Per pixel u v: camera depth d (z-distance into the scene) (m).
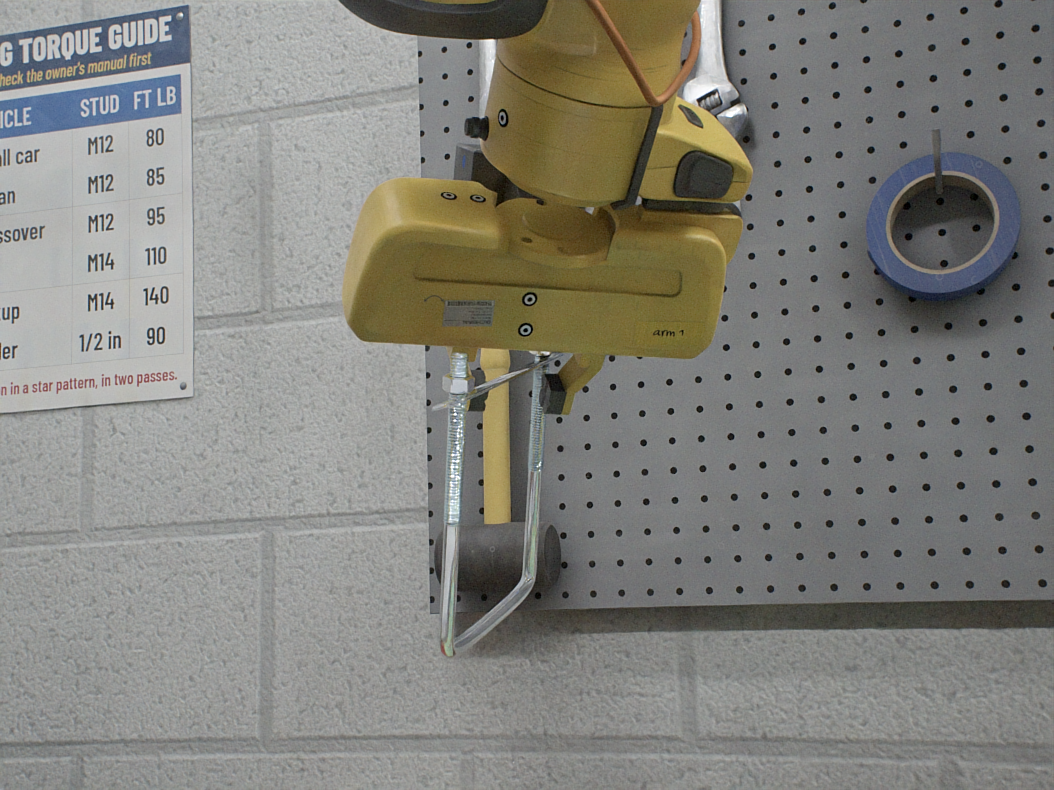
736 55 1.152
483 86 1.202
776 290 1.114
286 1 1.337
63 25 1.418
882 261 1.051
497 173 0.701
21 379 1.381
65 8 1.423
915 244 1.082
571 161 0.601
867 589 1.060
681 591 1.108
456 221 0.631
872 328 1.084
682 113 0.645
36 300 1.387
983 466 1.044
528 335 0.680
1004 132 1.071
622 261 0.667
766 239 1.122
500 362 1.152
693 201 0.671
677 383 1.131
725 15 1.160
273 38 1.337
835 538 1.073
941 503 1.050
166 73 1.370
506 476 1.137
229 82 1.347
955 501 1.047
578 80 0.582
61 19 1.423
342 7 1.315
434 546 1.186
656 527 1.121
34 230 1.399
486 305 0.664
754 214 1.128
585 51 0.577
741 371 1.115
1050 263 1.048
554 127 0.594
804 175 1.119
